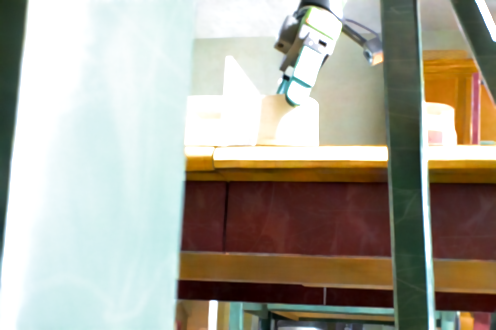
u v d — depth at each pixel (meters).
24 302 0.079
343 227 1.088
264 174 1.090
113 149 0.097
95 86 0.092
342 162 1.035
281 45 1.180
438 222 1.062
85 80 0.090
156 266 0.110
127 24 0.100
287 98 1.104
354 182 1.095
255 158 1.059
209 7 5.310
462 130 4.985
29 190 0.080
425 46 5.438
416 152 0.681
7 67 0.080
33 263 0.080
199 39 5.807
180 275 1.698
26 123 0.080
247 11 5.332
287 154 1.051
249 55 5.703
